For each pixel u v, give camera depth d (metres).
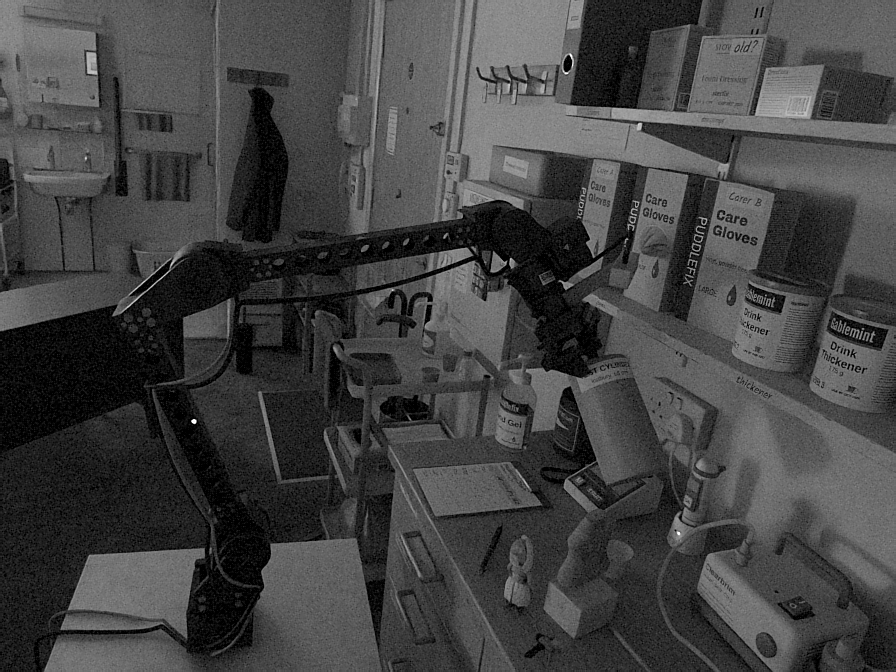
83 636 0.882
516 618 0.860
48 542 2.098
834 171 0.897
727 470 1.095
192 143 5.063
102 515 2.264
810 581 0.847
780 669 0.767
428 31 2.440
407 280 0.807
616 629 0.859
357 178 3.372
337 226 4.054
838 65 0.886
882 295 0.837
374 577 1.903
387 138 2.976
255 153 3.554
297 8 3.543
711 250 0.911
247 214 3.688
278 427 3.014
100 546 2.112
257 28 3.506
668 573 0.984
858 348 0.680
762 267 0.855
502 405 1.284
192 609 0.864
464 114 2.131
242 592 0.852
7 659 1.656
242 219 3.692
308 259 0.767
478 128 2.029
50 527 2.169
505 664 0.796
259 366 3.675
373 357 1.912
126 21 4.620
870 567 0.856
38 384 2.262
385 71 2.994
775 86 0.754
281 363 3.752
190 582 1.006
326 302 3.760
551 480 1.199
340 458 1.956
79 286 2.638
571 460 1.286
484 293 1.388
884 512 0.838
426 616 1.125
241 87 3.580
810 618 0.778
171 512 2.328
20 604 1.836
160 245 5.170
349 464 1.904
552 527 1.067
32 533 2.129
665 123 0.891
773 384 0.746
